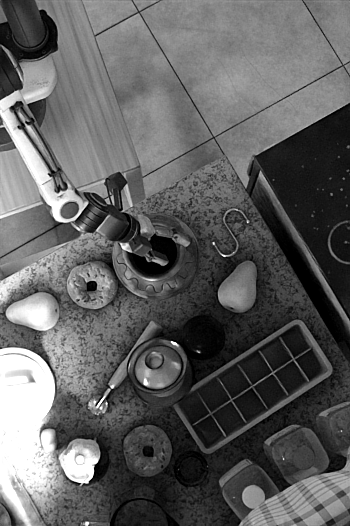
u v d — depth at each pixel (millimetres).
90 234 1903
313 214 1823
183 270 1776
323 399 1863
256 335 1878
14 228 2755
